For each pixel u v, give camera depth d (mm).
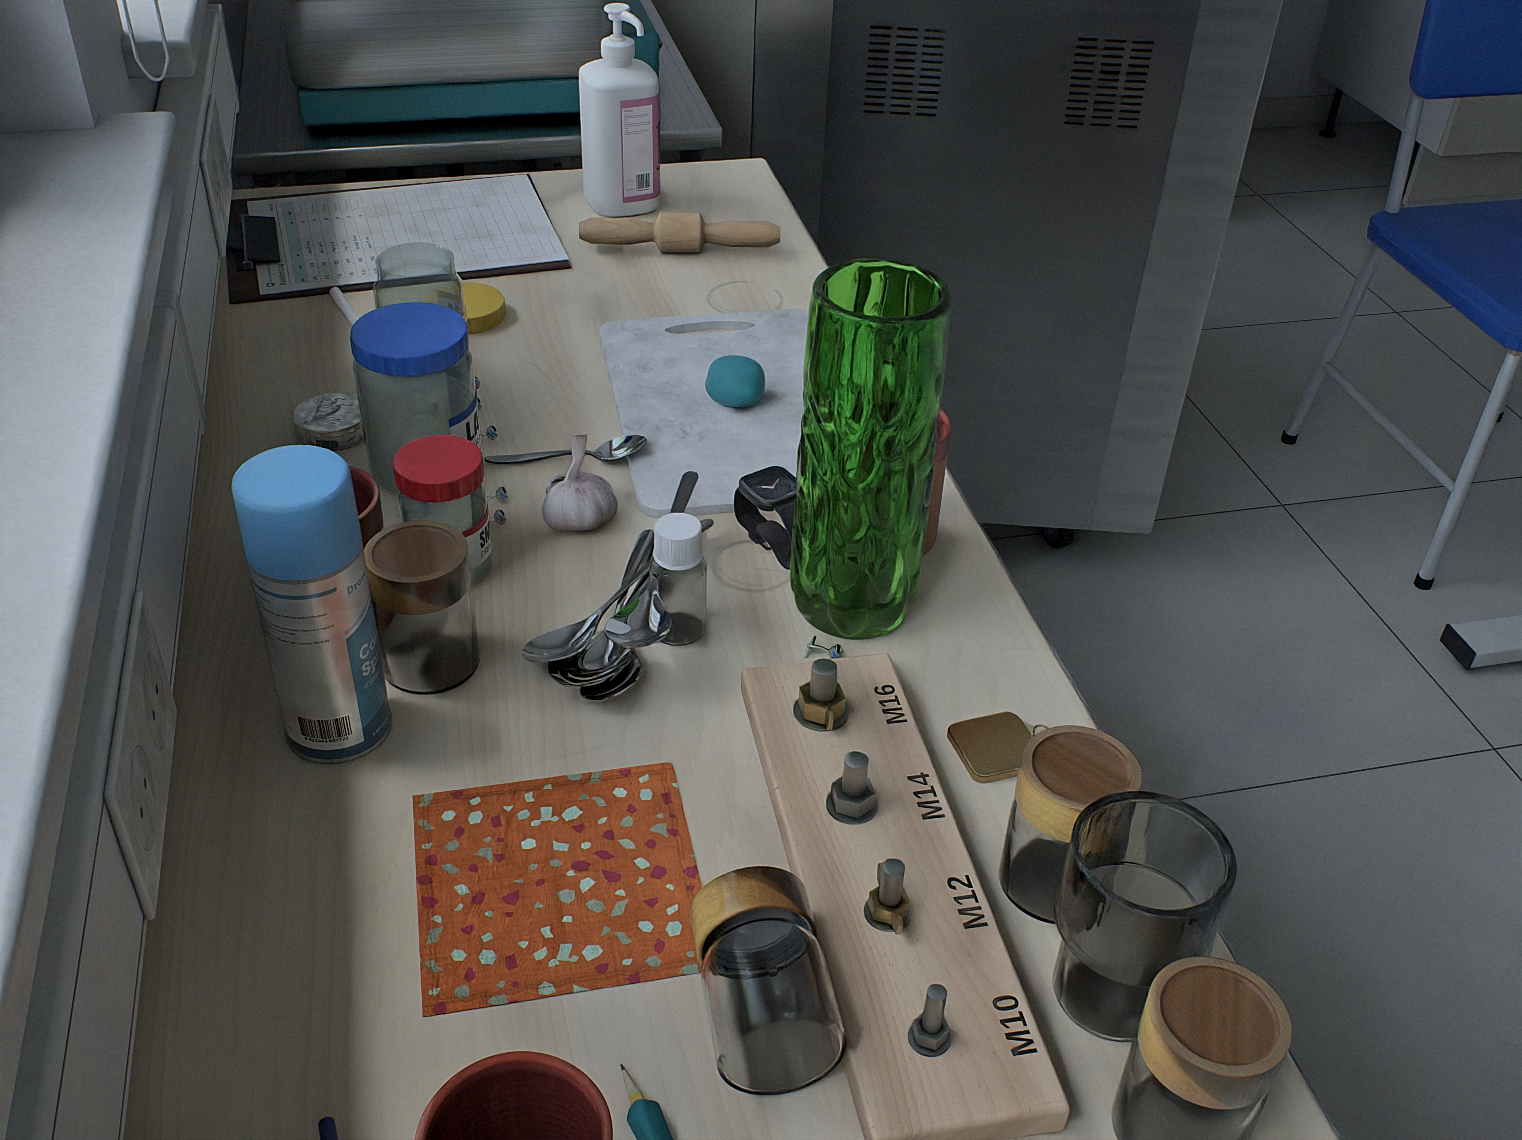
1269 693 2156
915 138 1926
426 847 859
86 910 595
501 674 980
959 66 1865
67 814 622
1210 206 1956
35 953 497
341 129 1648
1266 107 3878
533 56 1631
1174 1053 660
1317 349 2977
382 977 789
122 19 1169
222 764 907
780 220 1548
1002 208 1977
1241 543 2446
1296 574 2384
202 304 1102
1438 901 1859
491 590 1049
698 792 903
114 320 792
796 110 1913
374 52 1589
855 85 1888
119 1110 610
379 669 902
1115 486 2238
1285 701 2144
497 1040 761
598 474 1168
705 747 933
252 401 1234
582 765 917
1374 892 1867
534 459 1172
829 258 2038
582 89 1482
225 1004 772
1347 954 1789
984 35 1839
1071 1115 739
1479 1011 1731
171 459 901
